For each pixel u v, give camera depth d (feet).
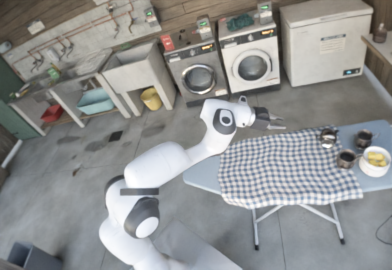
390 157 2.705
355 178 2.919
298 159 3.434
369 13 6.191
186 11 8.758
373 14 6.610
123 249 2.011
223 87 9.007
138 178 1.853
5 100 10.874
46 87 10.053
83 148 10.539
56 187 9.219
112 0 8.528
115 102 10.342
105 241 1.940
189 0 8.427
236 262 5.203
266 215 5.232
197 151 2.562
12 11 8.901
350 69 7.768
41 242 7.401
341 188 2.896
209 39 7.686
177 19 9.026
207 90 9.014
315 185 3.062
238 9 8.524
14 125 12.201
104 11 8.897
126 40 9.852
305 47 7.377
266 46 7.558
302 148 3.544
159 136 9.341
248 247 5.357
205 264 3.370
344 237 4.755
